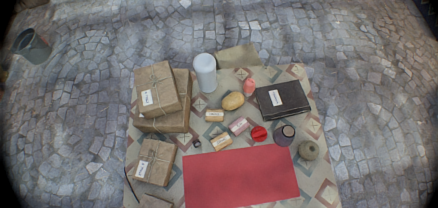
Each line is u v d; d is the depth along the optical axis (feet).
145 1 7.568
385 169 4.917
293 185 2.482
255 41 6.677
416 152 5.063
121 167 5.023
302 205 2.386
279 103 2.892
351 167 4.973
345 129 5.399
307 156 2.458
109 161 5.081
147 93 2.343
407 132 5.322
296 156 2.637
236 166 2.586
